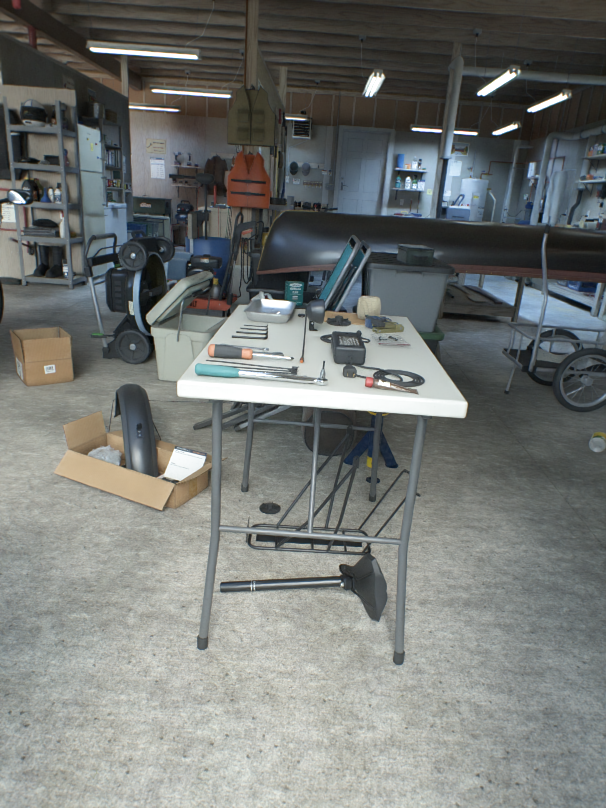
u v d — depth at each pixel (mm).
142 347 3640
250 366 1284
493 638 1540
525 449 2797
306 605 1613
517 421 3166
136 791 1084
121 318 4909
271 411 2645
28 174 5994
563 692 1382
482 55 7655
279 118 7679
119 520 1954
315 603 1623
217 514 1354
